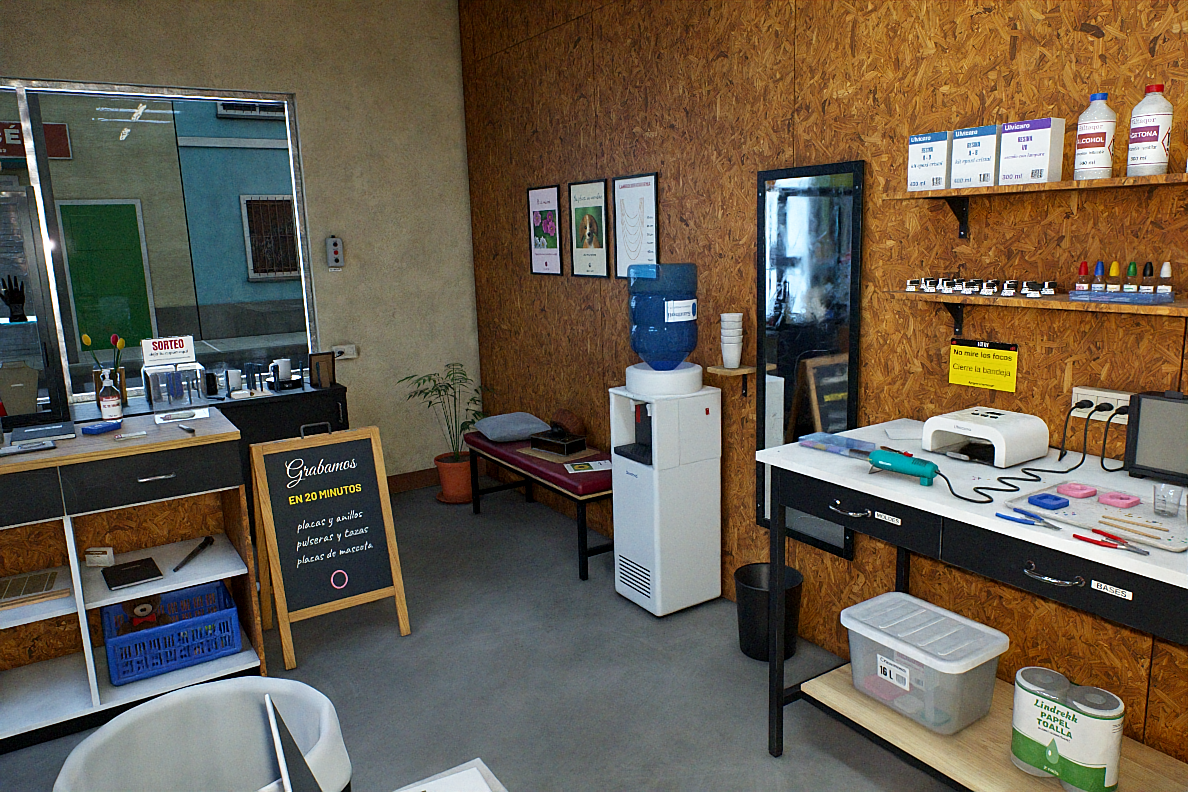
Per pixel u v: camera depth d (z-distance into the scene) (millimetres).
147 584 2717
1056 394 2174
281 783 1200
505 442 4278
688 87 3218
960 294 2192
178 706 1445
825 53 2652
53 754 2523
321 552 3065
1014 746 2011
